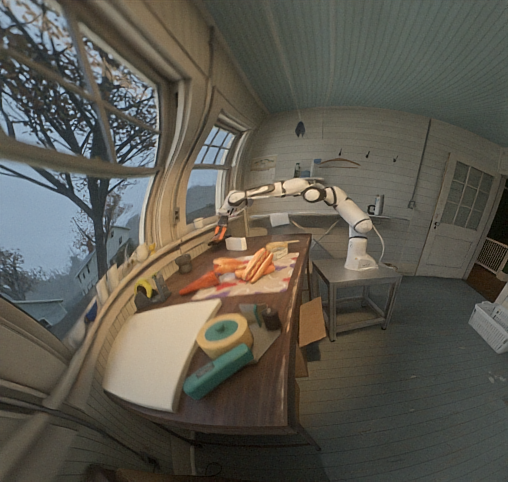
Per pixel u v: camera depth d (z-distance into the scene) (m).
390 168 1.408
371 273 1.128
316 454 0.747
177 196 0.355
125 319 0.305
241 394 0.265
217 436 0.682
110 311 0.177
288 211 1.511
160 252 0.444
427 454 0.807
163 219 0.366
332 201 0.790
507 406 1.073
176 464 0.344
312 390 1.034
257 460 0.652
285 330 0.402
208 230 0.883
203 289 0.498
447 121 0.663
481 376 1.273
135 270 0.295
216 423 0.213
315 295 1.416
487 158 1.234
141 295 0.341
